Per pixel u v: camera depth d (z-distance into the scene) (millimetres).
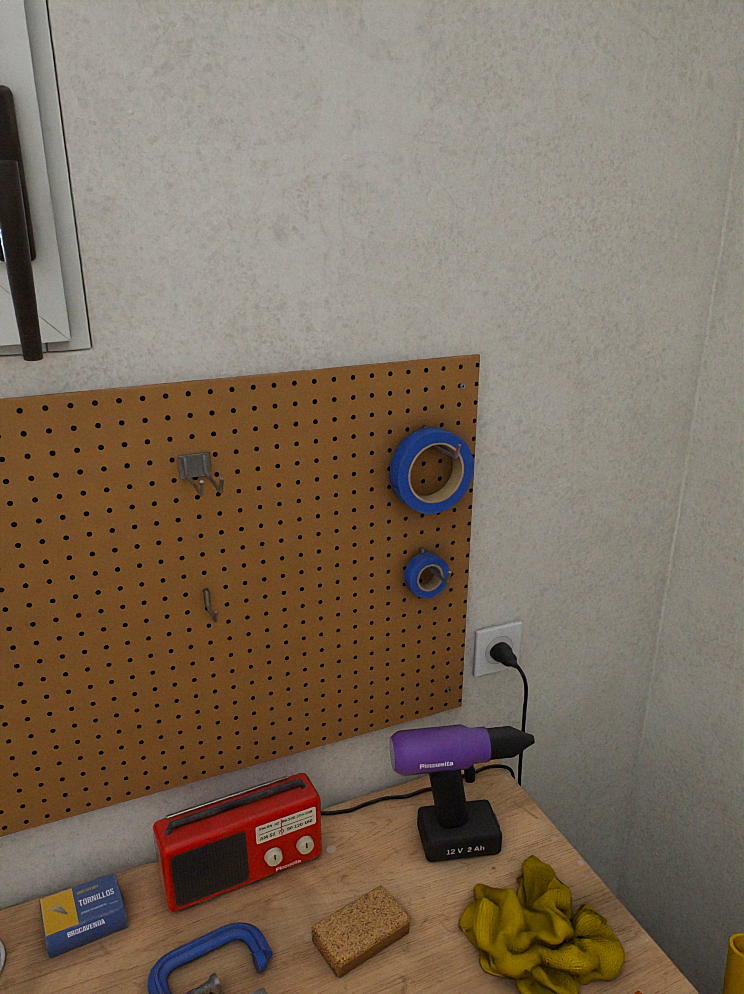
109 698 983
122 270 837
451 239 979
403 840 1139
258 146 849
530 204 1006
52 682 944
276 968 951
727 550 1234
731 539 1223
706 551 1274
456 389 1032
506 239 1010
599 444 1195
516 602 1239
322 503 1010
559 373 1118
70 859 1068
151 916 1019
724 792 1317
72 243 809
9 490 847
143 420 880
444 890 1058
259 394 924
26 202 750
